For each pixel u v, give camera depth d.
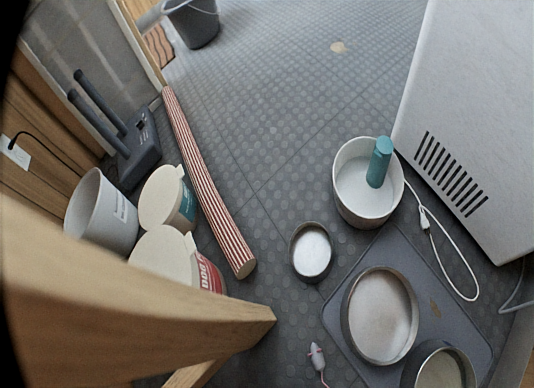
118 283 0.093
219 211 0.516
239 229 0.561
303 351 0.446
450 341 0.428
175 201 0.451
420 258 0.510
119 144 0.542
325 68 0.800
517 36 0.198
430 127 0.441
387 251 0.522
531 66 0.200
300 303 0.487
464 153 0.393
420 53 0.363
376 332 0.447
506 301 0.445
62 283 0.053
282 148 0.656
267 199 0.592
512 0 0.179
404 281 0.440
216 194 0.548
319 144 0.656
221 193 0.606
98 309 0.071
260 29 0.961
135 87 0.676
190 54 0.940
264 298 0.493
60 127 0.471
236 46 0.914
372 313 0.463
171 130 0.726
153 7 1.205
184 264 0.333
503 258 0.412
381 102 0.720
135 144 0.617
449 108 0.373
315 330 0.463
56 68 0.371
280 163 0.636
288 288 0.501
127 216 0.513
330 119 0.694
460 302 0.464
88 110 0.401
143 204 0.451
